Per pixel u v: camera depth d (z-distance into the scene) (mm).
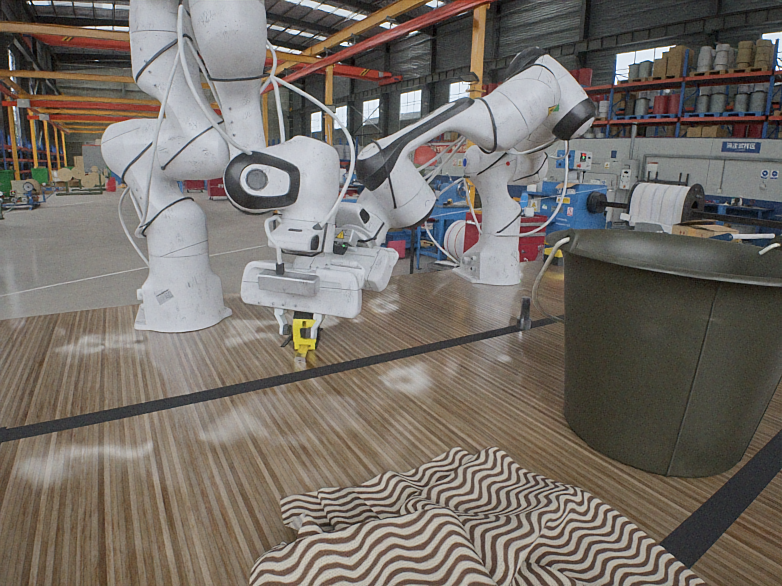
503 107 815
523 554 329
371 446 513
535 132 1061
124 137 749
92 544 349
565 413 577
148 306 824
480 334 885
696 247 614
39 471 429
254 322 900
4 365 652
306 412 579
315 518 398
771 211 9672
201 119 754
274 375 677
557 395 648
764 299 376
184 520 386
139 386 620
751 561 351
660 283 404
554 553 366
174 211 788
